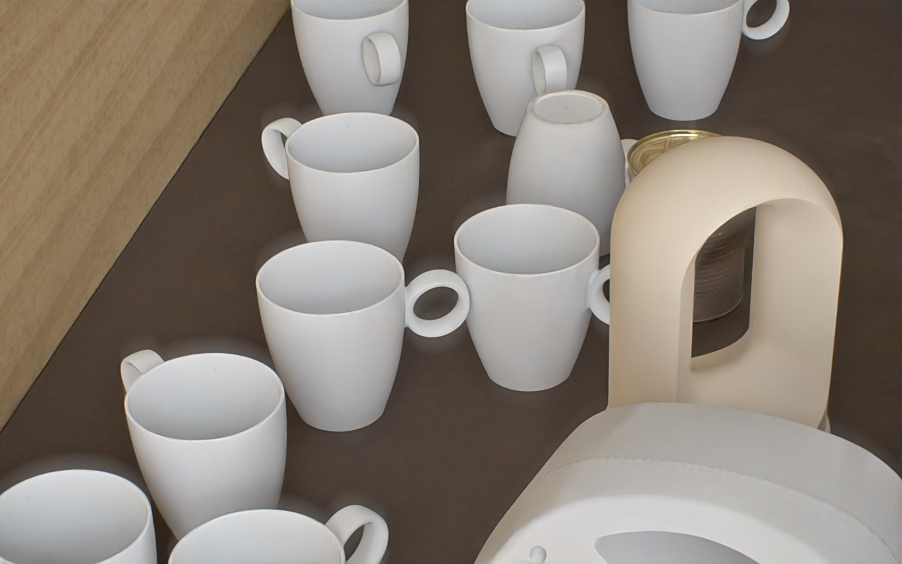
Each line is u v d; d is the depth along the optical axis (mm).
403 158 1326
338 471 1221
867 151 1511
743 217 1311
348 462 1228
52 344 1328
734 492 795
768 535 781
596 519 802
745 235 1330
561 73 1456
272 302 1194
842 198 1458
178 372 1155
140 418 1144
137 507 1065
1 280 1240
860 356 1299
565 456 843
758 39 1666
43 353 1315
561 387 1283
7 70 1214
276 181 1502
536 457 1226
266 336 1222
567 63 1501
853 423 1242
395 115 1579
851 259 1392
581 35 1502
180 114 1513
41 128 1272
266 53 1673
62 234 1324
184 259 1419
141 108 1435
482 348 1264
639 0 1550
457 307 1237
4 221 1235
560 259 1289
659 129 1548
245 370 1154
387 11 1568
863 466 823
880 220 1432
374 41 1481
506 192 1415
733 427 831
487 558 828
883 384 1274
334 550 1025
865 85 1596
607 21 1701
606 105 1376
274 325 1202
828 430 1081
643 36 1513
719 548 815
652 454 818
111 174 1395
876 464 829
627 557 806
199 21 1530
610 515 800
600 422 857
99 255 1390
